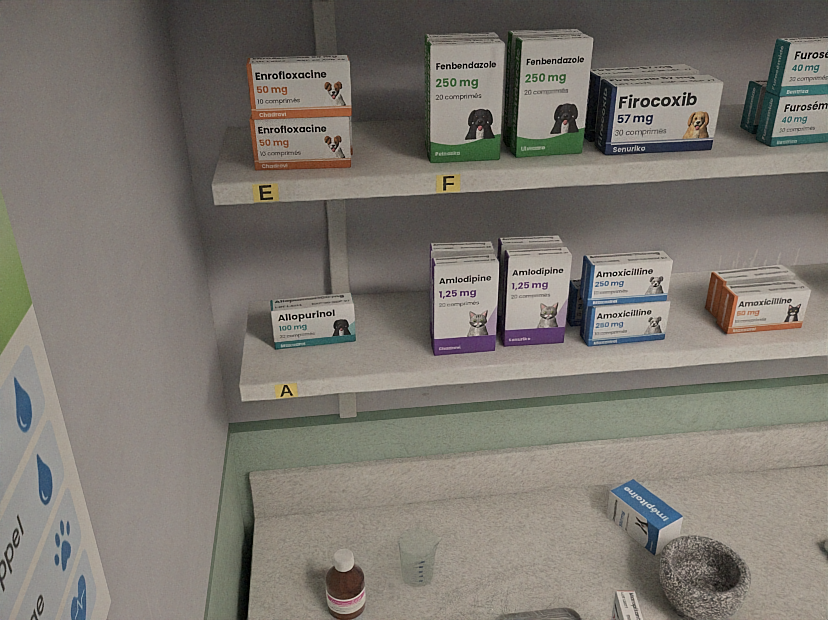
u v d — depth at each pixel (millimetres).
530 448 1232
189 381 858
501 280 935
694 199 1077
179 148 899
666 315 934
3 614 356
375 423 1183
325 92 762
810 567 1128
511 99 833
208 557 905
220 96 932
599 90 845
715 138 877
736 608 1008
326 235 1031
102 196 567
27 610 382
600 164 806
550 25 943
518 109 802
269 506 1206
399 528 1195
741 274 985
